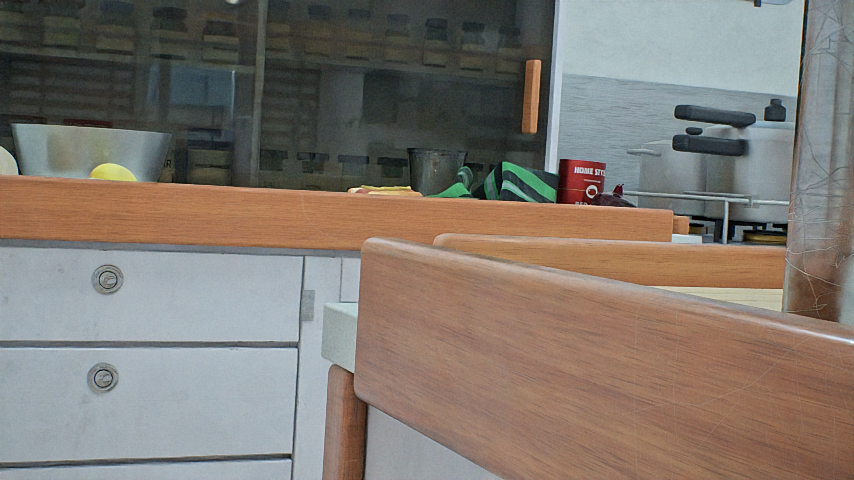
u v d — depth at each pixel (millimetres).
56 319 1631
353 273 1786
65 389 1641
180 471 1709
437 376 520
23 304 1613
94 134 1800
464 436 494
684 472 356
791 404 315
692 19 2710
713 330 346
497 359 469
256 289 1733
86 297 1644
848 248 377
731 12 2748
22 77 2182
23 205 1584
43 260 1619
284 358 1755
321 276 1768
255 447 1748
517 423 452
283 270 1746
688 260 739
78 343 1662
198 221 1673
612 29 2634
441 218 1811
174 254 1685
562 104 2594
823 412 304
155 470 1695
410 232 1794
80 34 2215
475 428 485
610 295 399
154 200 1648
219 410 1724
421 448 574
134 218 1640
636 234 1941
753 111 2782
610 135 2644
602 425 398
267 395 1749
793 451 313
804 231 385
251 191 1699
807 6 389
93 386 1650
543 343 436
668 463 364
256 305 1734
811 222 383
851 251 377
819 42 382
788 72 2819
